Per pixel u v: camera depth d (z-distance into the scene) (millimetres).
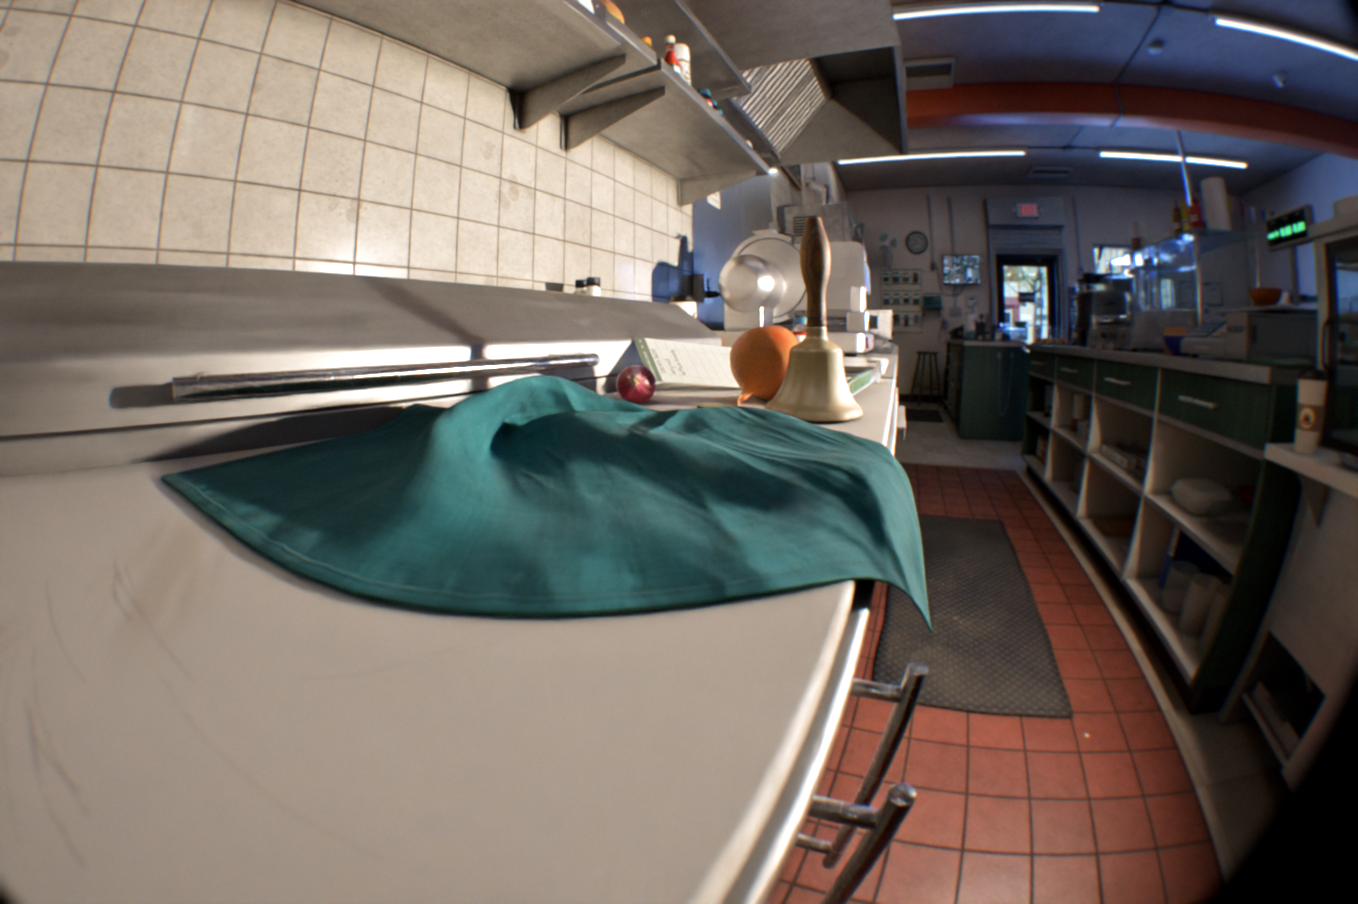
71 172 310
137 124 377
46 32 221
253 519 127
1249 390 402
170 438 180
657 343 568
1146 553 825
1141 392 966
